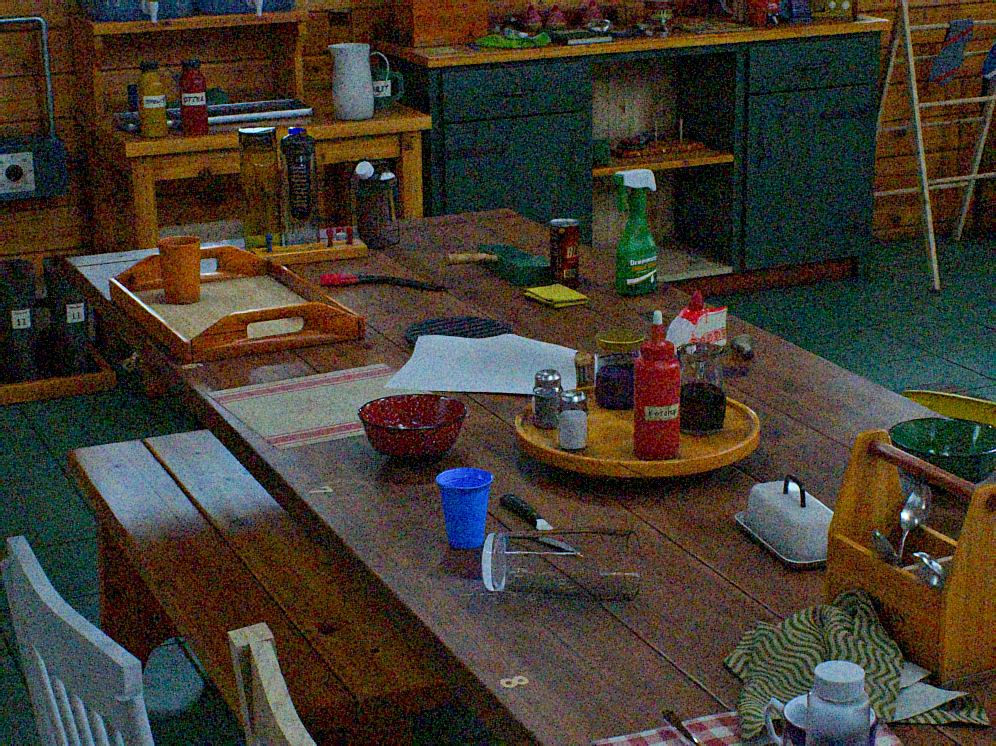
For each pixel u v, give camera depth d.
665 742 1.897
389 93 5.625
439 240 3.904
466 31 5.869
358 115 5.439
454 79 5.686
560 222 3.523
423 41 5.822
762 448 2.704
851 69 6.237
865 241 6.441
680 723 1.904
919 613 2.010
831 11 6.234
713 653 2.089
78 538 4.434
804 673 2.010
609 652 2.095
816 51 6.165
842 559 2.119
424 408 2.750
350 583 3.050
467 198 5.805
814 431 2.768
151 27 5.404
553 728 1.933
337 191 6.104
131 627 3.658
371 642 2.845
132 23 5.380
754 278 6.367
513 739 1.967
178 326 3.301
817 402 2.891
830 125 6.262
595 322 3.320
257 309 3.154
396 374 3.052
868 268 6.500
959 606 1.978
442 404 2.740
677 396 2.522
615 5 6.313
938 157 7.013
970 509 1.956
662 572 2.298
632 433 2.645
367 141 5.482
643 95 6.441
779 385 2.972
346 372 3.068
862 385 2.966
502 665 2.069
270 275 3.616
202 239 5.717
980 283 6.436
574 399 2.556
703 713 1.959
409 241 3.899
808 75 6.177
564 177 5.919
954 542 2.102
